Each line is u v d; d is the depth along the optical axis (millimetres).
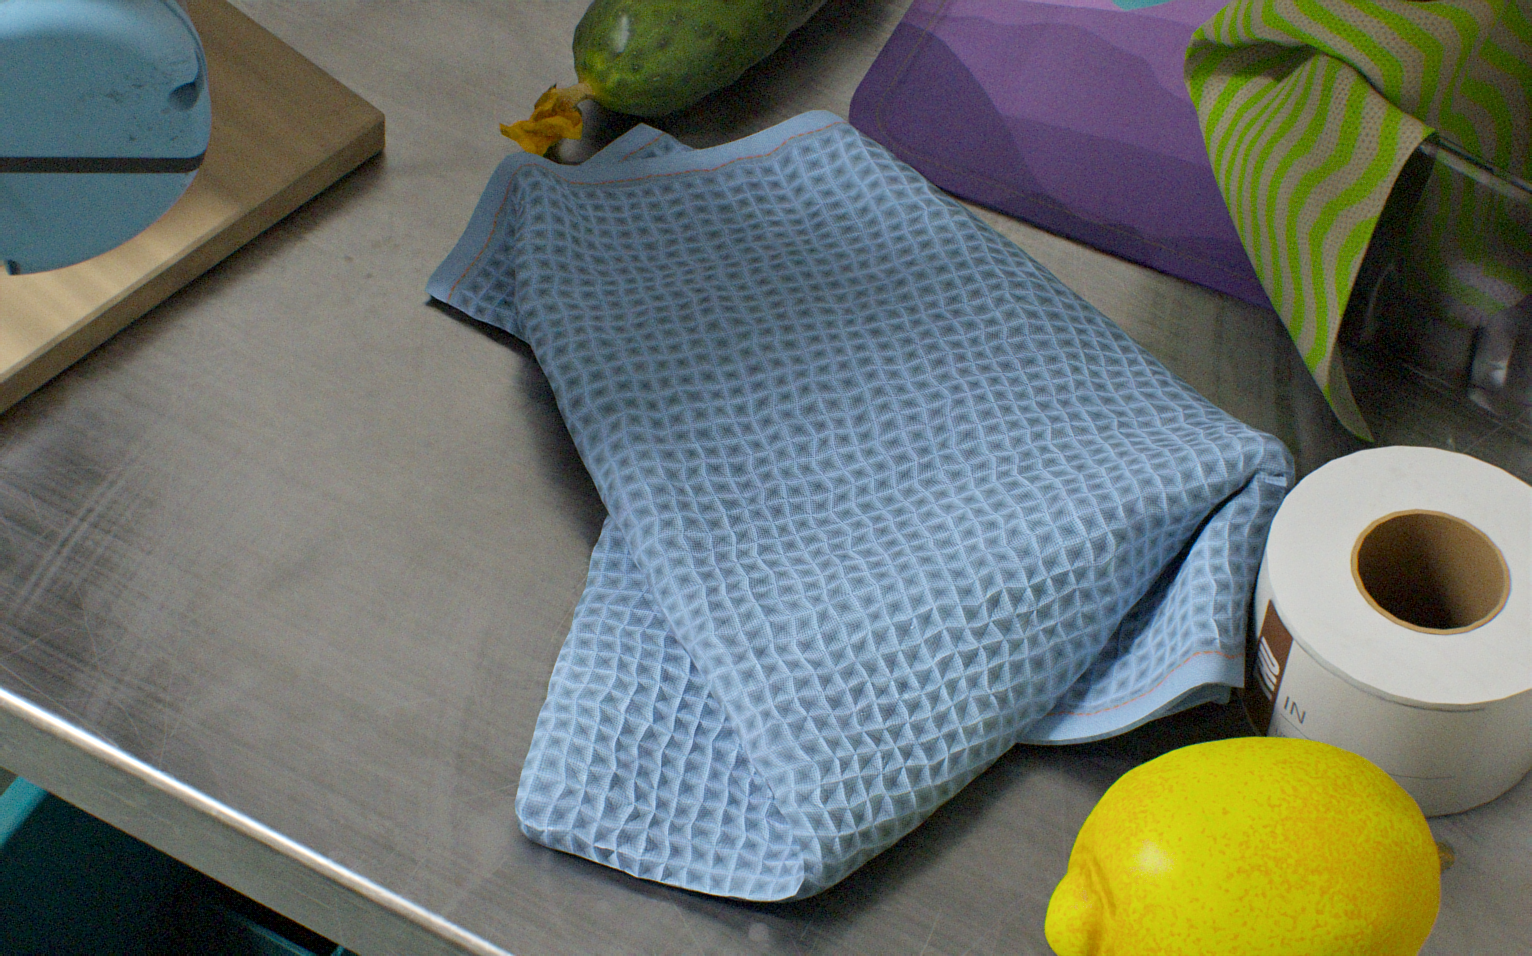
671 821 995
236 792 1004
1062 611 1018
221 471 1073
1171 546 1036
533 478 1079
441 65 1181
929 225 1119
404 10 1196
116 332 1100
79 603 1040
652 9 1142
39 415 1082
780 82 1186
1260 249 1099
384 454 1081
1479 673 992
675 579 1023
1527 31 1078
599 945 982
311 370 1099
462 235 1129
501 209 1131
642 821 992
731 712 998
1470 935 1001
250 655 1033
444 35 1190
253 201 1119
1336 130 1051
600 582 1045
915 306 1095
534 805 993
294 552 1056
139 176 930
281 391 1093
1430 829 1022
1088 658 1027
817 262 1114
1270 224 1089
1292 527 1019
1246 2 1085
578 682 1015
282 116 1141
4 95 897
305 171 1129
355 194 1144
